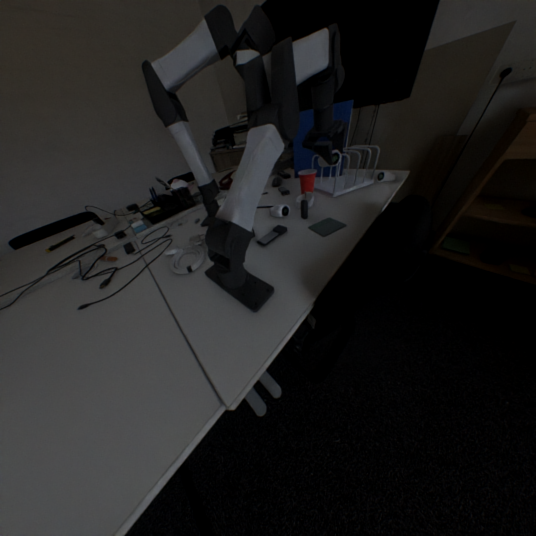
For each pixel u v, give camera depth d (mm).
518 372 637
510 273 893
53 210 1533
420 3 614
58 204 1541
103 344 307
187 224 690
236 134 1756
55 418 222
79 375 266
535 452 488
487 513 430
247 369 228
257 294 318
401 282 1075
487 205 916
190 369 246
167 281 414
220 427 682
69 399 239
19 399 251
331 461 559
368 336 859
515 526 407
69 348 312
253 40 358
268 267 388
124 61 1454
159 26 1507
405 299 979
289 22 929
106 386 246
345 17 772
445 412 596
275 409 699
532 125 592
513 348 698
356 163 1429
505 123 816
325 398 698
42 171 1392
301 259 389
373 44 768
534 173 825
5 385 273
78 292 458
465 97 849
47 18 1113
